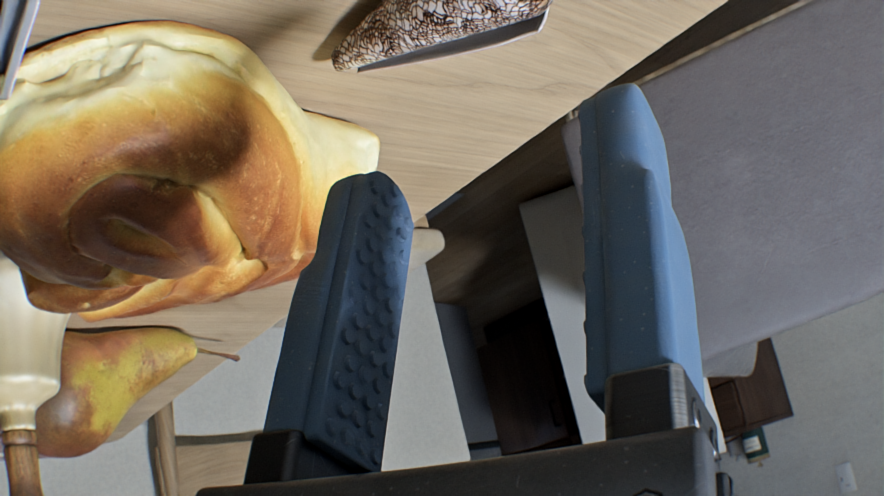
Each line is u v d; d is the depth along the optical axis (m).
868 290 0.947
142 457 1.270
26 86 0.172
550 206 2.263
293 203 0.224
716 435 0.103
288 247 0.240
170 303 0.278
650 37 0.258
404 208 0.160
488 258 2.812
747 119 1.062
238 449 1.354
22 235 0.185
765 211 1.030
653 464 0.079
